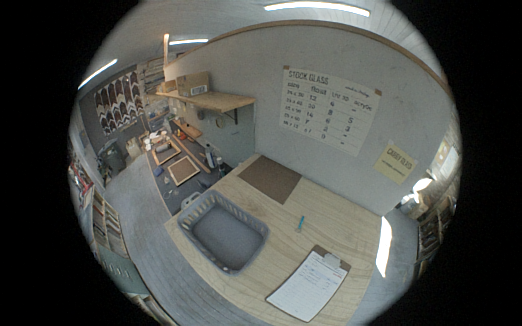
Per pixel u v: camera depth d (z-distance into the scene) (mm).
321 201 577
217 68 684
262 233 430
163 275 682
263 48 452
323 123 492
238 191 607
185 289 648
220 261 328
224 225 458
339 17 618
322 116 480
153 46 1126
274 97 575
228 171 1177
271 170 733
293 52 396
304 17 917
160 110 2928
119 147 1982
